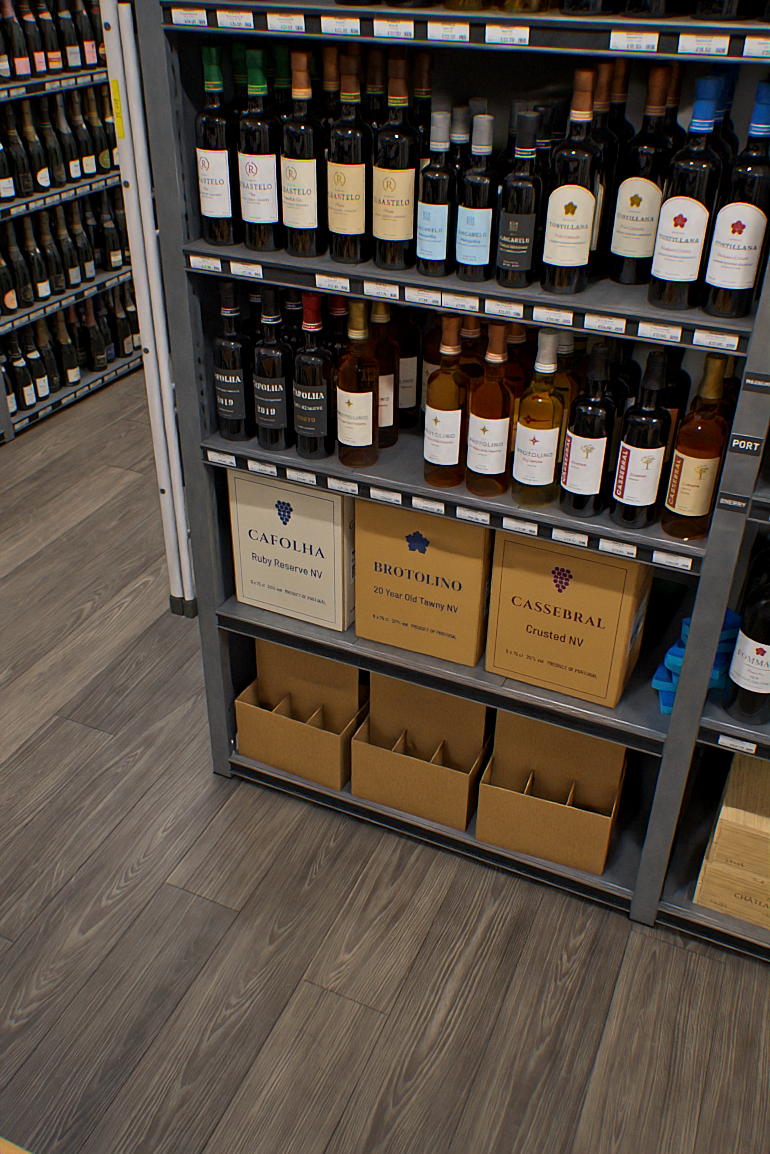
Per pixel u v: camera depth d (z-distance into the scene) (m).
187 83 1.812
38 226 4.233
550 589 1.926
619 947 2.138
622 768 2.277
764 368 1.527
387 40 1.520
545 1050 1.943
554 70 2.037
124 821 2.419
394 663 2.115
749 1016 2.009
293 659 2.399
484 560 1.969
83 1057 1.924
